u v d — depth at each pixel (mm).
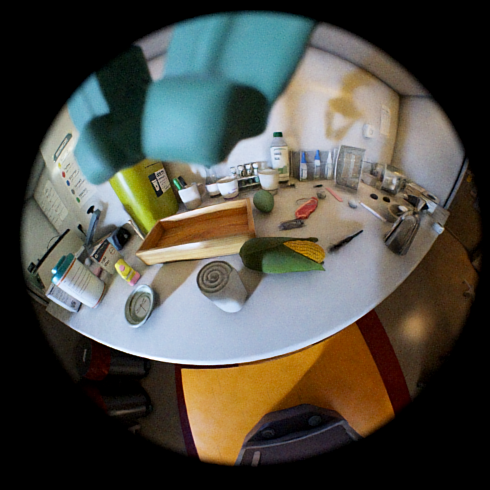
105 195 273
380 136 409
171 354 120
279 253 177
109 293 205
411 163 372
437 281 512
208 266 144
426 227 189
